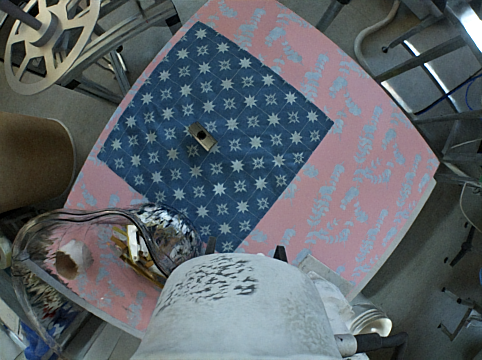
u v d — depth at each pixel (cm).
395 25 109.6
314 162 44.3
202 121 42.3
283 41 40.9
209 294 6.4
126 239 39.4
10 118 66.5
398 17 108.8
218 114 42.2
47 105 107.1
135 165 42.7
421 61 62.9
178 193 43.8
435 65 114.0
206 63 40.8
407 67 71.9
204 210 44.4
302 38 40.9
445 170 124.1
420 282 135.3
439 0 29.4
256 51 41.0
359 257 47.6
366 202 45.9
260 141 43.2
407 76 114.6
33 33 22.8
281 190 44.6
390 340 6.6
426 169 45.8
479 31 30.5
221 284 6.8
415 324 142.6
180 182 43.5
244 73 41.4
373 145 44.4
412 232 128.3
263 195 44.5
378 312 100.5
